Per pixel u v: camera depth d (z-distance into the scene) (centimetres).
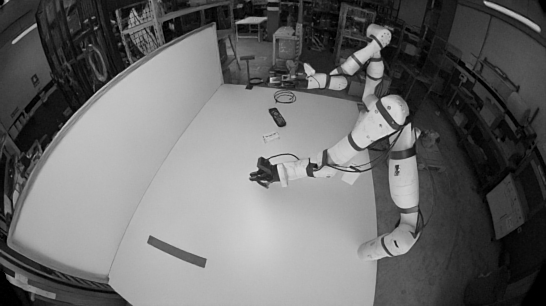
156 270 52.0
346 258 60.2
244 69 385.9
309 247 65.2
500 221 73.7
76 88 135.7
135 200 71.8
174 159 96.8
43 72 131.9
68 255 23.3
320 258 61.4
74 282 32.1
